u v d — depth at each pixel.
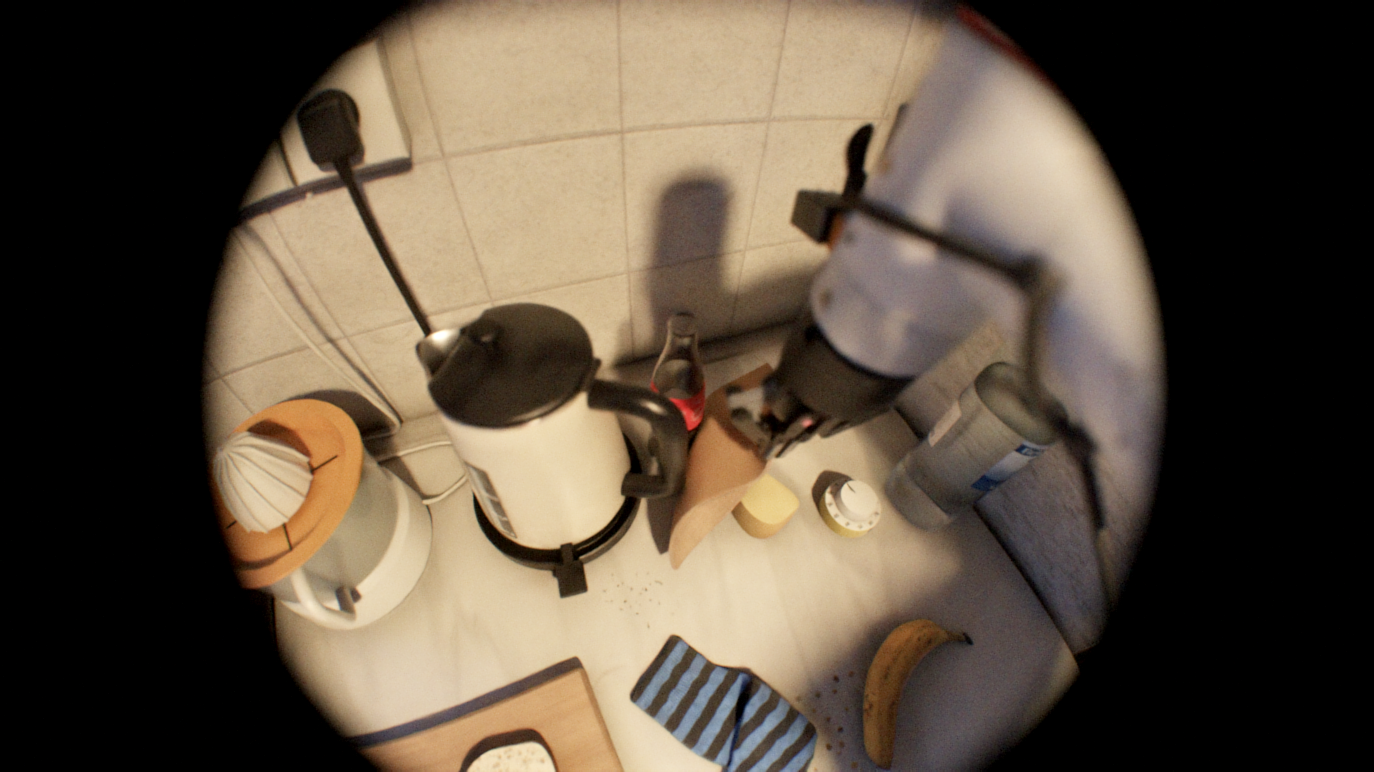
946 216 0.135
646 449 0.503
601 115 0.336
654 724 0.335
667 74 0.329
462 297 0.413
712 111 0.368
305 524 0.282
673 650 0.368
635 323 0.534
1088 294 0.102
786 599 0.407
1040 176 0.106
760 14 0.314
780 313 0.634
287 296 0.333
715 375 0.583
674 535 0.377
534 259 0.414
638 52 0.308
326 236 0.314
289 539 0.272
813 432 0.309
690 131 0.375
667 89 0.339
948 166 0.127
